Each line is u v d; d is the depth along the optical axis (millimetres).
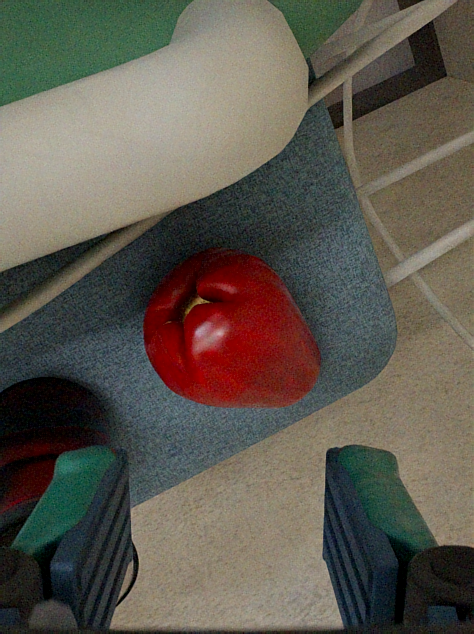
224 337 254
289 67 154
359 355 349
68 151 131
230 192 294
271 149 155
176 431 336
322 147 297
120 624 516
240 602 495
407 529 108
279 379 276
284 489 567
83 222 139
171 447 340
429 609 89
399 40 280
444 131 997
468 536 470
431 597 91
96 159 133
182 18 190
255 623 476
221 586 512
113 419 323
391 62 1216
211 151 141
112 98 134
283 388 283
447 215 811
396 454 553
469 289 686
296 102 156
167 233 293
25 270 282
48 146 131
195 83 138
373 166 987
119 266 293
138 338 310
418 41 1176
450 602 90
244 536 543
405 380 617
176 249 298
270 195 300
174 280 278
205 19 164
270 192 299
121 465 137
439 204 837
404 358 641
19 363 298
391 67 1220
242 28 152
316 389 350
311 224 311
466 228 360
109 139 133
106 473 129
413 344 652
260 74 145
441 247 359
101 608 113
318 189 305
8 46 182
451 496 501
